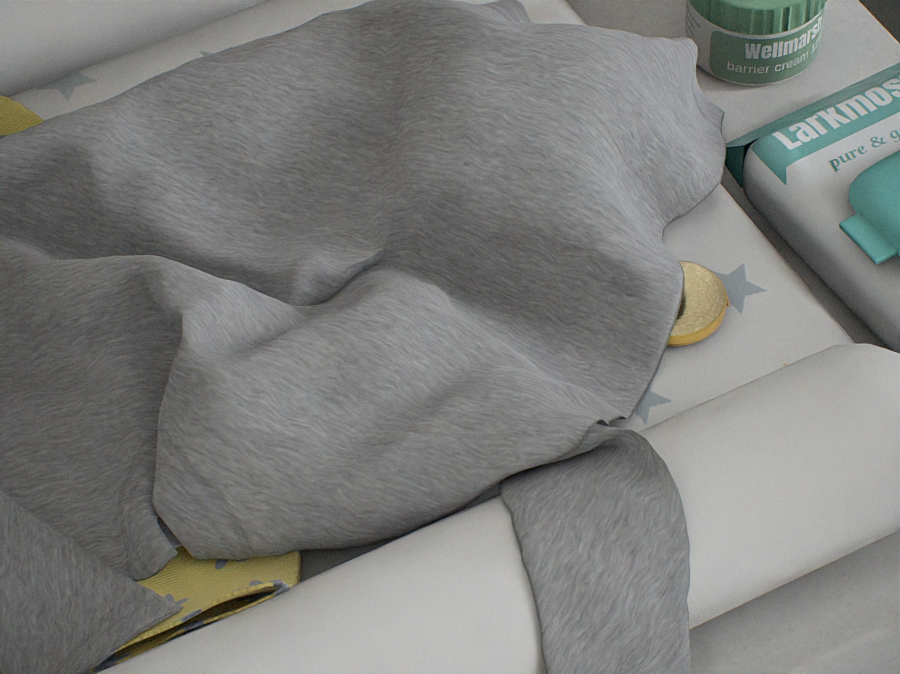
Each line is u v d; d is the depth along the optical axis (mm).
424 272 1082
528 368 1021
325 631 927
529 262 1067
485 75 1080
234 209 1092
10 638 975
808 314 1076
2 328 1062
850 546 1002
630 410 1042
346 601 935
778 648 1006
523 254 1067
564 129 1070
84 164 1085
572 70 1083
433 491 976
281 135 1098
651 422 1041
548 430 971
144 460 1011
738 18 1173
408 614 932
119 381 1031
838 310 1117
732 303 1081
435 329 1022
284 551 985
